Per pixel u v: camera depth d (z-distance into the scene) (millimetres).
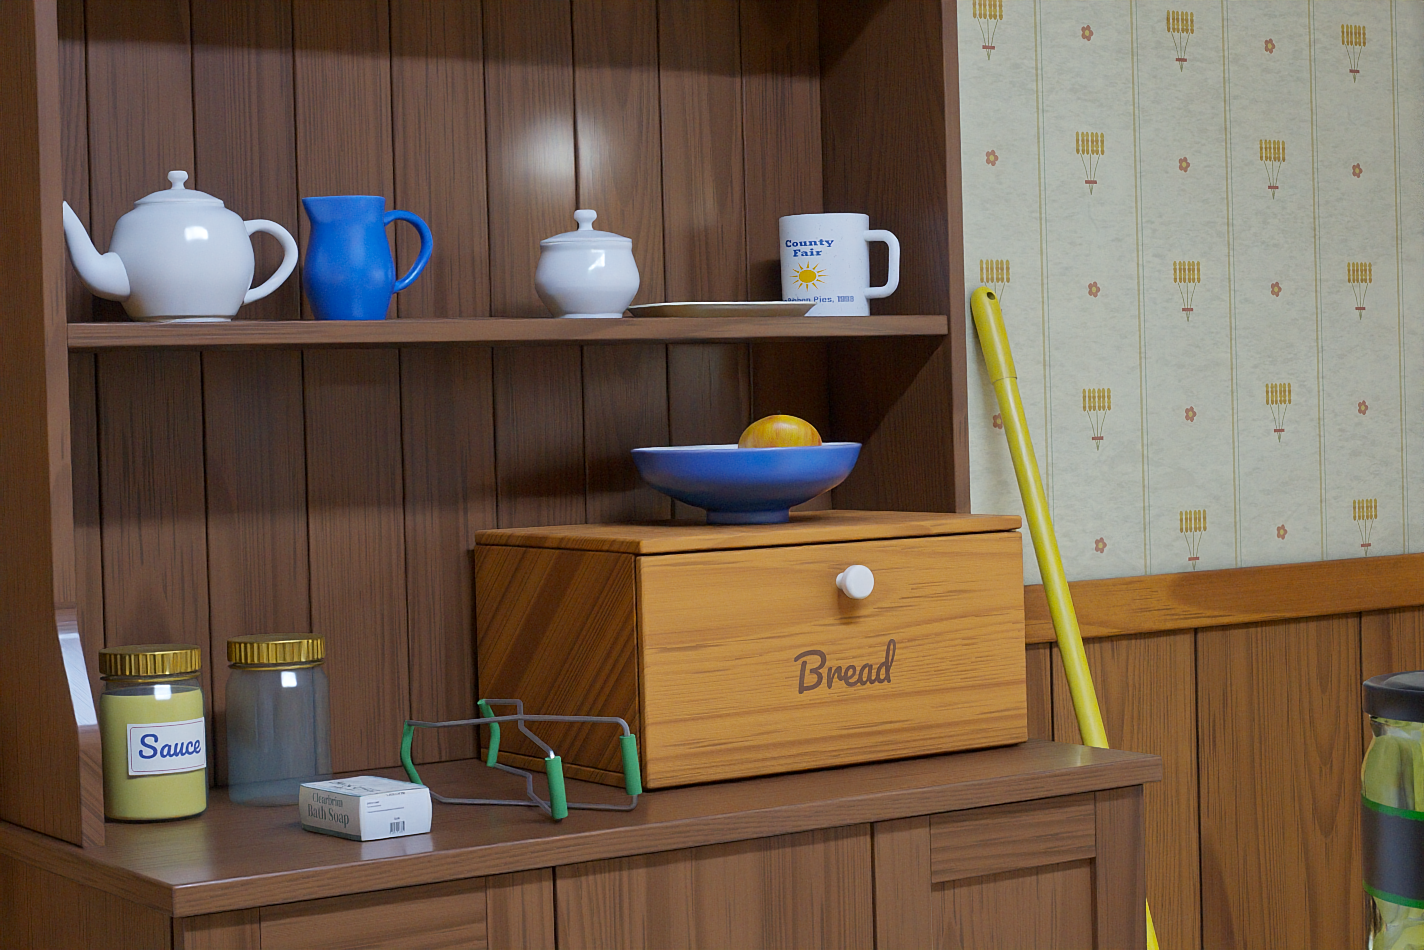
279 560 2274
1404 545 3088
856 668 2250
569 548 2224
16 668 2043
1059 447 2797
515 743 2308
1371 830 892
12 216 2014
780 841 2069
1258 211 2956
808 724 2223
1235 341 2937
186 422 2227
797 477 2272
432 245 2234
